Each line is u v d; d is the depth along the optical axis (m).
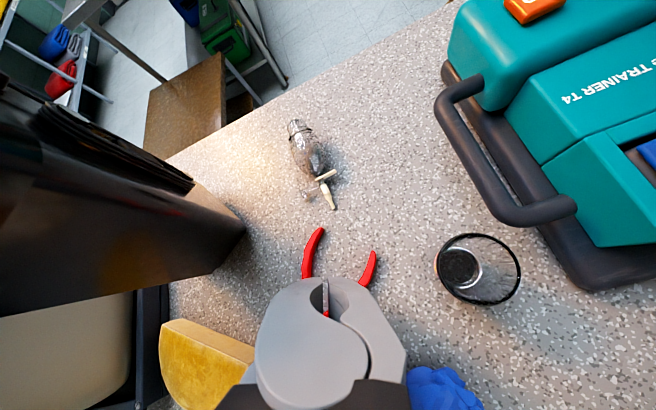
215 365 0.208
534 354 0.159
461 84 0.173
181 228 0.166
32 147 0.079
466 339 0.174
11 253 0.092
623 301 0.151
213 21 1.262
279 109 0.303
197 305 0.268
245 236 0.270
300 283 0.155
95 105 2.537
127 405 0.226
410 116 0.237
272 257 0.250
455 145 0.168
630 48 0.132
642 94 0.125
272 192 0.273
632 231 0.120
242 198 0.286
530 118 0.159
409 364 0.183
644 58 0.129
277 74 1.470
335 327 0.095
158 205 0.139
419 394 0.153
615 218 0.127
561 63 0.143
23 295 0.105
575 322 0.156
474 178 0.158
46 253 0.103
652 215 0.110
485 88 0.171
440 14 0.256
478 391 0.164
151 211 0.136
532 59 0.142
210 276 0.272
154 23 2.552
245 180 0.292
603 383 0.144
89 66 2.729
